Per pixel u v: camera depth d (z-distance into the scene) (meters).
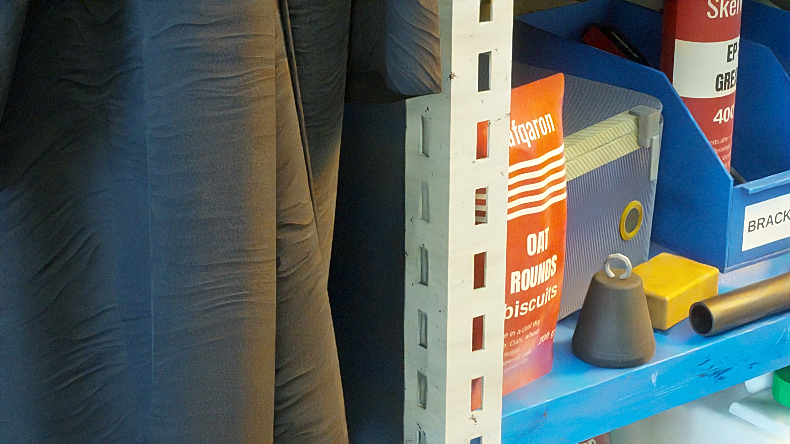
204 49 0.817
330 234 0.980
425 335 1.073
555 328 1.139
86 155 0.906
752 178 1.404
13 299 0.893
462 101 1.005
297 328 0.898
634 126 1.232
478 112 1.014
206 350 0.857
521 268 1.081
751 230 1.304
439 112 1.011
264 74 0.837
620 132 1.220
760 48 1.369
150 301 0.915
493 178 1.035
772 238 1.319
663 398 1.181
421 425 1.092
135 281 0.915
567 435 1.139
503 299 1.068
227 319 0.859
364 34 0.946
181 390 0.857
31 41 0.866
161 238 0.836
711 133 1.317
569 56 1.384
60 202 0.901
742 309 1.212
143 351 0.928
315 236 0.901
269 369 0.879
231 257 0.851
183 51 0.813
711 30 1.288
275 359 0.897
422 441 1.100
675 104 1.303
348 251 1.121
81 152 0.905
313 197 0.904
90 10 0.883
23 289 0.894
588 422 1.147
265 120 0.843
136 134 0.888
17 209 0.879
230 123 0.833
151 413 0.941
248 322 0.866
